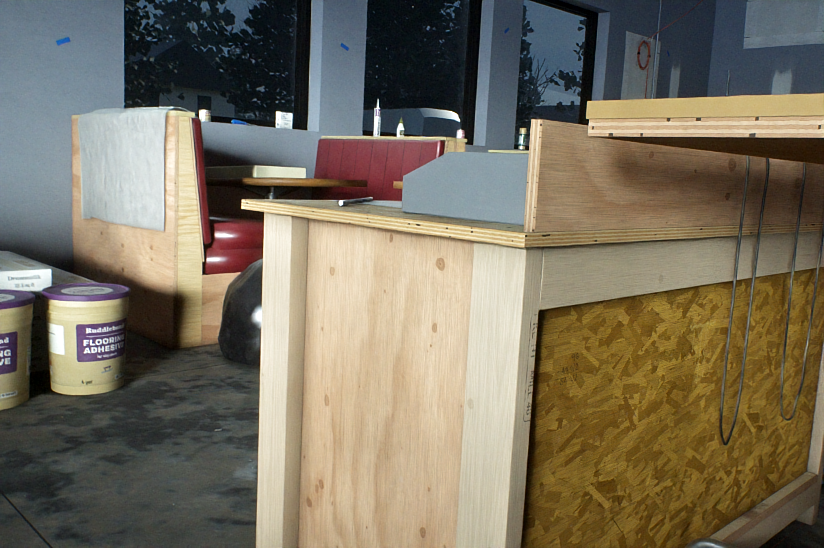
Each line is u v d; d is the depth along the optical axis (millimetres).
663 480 1394
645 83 8303
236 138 4907
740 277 1451
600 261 1098
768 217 1459
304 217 1262
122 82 4351
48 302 2700
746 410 1630
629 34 7954
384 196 4795
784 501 1801
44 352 2875
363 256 1263
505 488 1018
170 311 3444
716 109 683
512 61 6707
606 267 1111
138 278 3669
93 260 4060
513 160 1059
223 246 3553
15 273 2767
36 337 2848
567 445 1150
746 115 664
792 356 1785
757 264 1500
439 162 1162
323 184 4047
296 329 1379
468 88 6640
